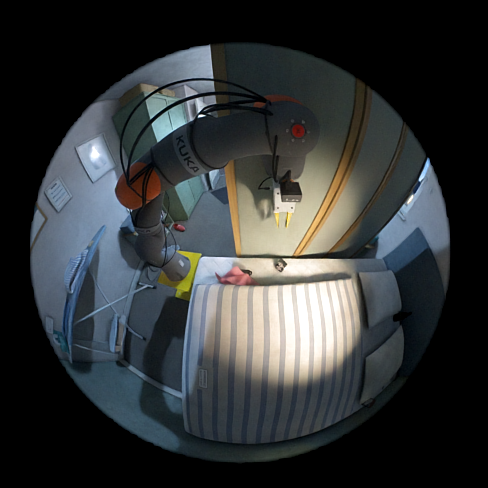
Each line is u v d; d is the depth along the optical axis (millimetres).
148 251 471
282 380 281
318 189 344
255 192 401
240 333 424
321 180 309
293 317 443
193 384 277
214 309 487
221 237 1529
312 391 210
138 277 1222
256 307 485
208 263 725
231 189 386
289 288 522
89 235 496
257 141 121
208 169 204
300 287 519
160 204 351
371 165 190
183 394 269
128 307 959
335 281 514
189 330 443
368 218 485
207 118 108
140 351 704
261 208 465
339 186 303
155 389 399
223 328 438
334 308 431
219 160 174
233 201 433
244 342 401
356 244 751
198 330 434
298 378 273
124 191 153
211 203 2011
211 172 2055
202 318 465
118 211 843
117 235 879
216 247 1443
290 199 198
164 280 783
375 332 322
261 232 599
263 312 470
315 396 185
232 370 328
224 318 464
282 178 192
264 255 803
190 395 237
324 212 423
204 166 188
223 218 1741
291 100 69
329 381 218
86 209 409
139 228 331
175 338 857
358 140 125
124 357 591
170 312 1008
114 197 737
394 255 472
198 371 320
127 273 1040
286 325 427
